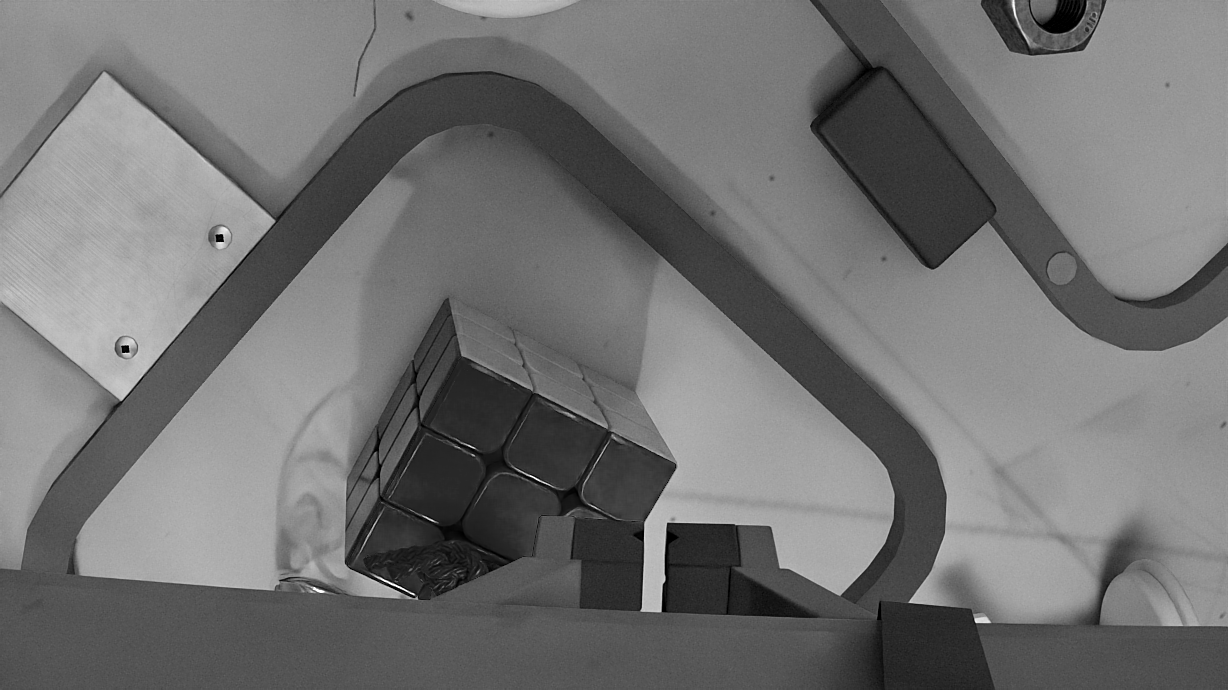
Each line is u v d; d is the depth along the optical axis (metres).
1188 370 0.413
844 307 0.391
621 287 0.380
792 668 0.147
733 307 0.377
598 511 0.335
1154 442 0.417
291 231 0.354
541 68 0.363
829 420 0.399
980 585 0.420
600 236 0.376
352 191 0.354
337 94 0.356
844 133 0.366
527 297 0.377
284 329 0.369
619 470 0.333
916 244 0.376
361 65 0.355
